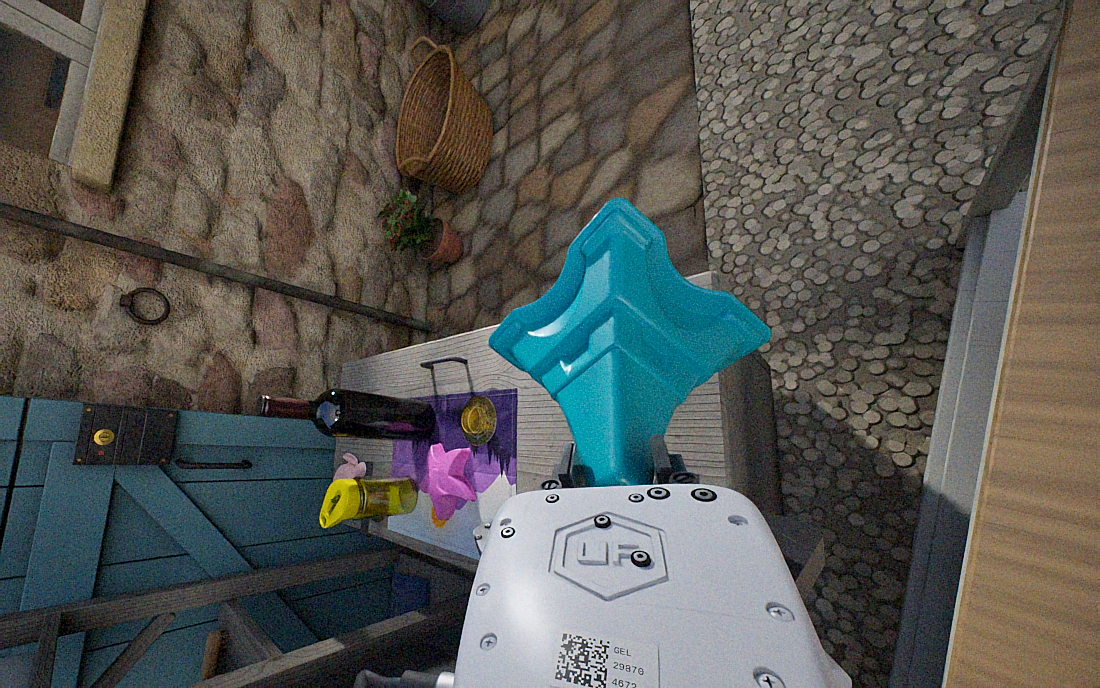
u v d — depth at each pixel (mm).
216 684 481
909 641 504
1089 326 258
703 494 142
